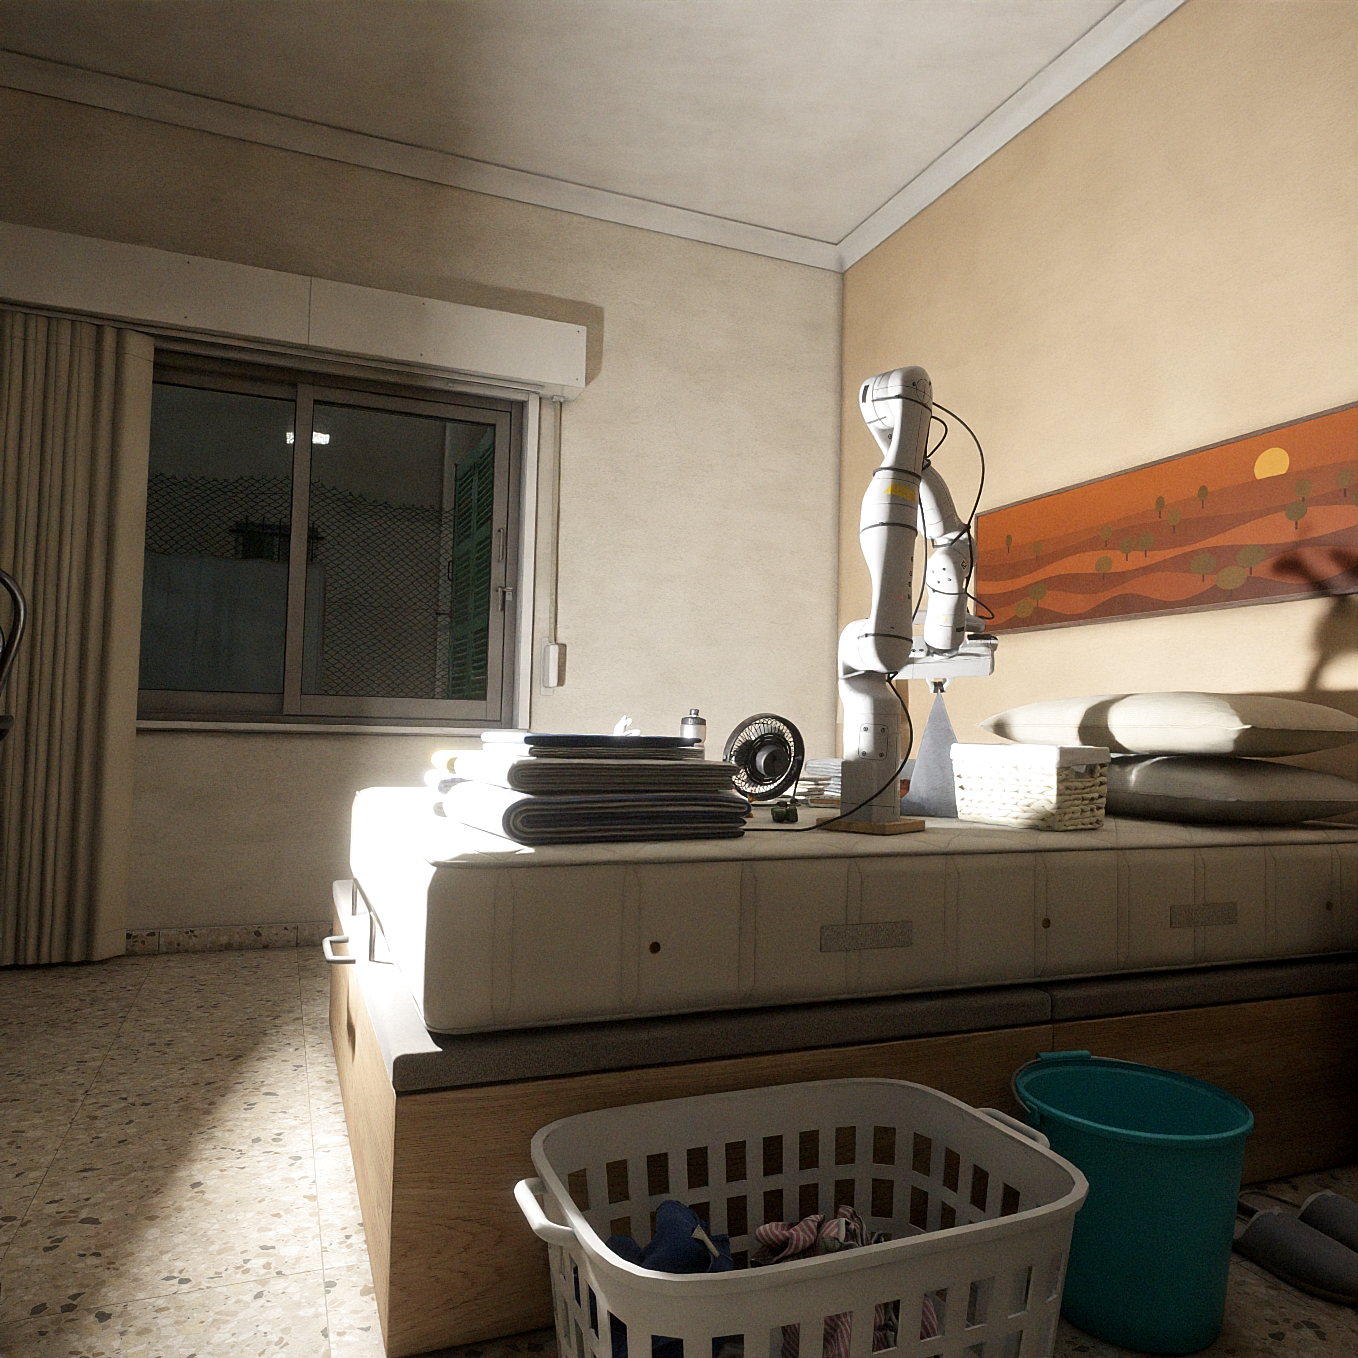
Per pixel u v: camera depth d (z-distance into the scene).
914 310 3.614
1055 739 2.156
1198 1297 1.187
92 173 3.093
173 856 3.110
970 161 3.329
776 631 3.926
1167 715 1.898
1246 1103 1.649
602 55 2.917
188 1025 2.370
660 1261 1.022
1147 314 2.625
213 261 3.056
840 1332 0.998
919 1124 1.312
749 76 2.994
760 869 1.351
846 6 2.696
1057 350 2.929
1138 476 2.596
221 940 3.141
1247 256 2.356
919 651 1.899
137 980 2.762
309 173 3.333
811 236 3.950
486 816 1.363
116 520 2.962
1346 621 2.101
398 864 1.469
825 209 3.744
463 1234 1.172
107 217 3.104
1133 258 2.677
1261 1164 1.656
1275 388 2.275
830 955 1.381
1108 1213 1.199
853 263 4.009
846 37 2.816
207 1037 2.285
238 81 3.077
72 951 2.876
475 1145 1.181
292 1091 1.964
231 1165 1.633
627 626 3.695
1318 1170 1.716
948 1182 1.426
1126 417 2.677
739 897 1.333
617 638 3.679
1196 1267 1.183
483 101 3.146
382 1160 1.246
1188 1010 1.609
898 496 1.608
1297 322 2.231
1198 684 2.433
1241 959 1.684
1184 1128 1.367
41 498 2.897
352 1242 1.401
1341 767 2.098
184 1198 1.517
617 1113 1.215
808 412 4.015
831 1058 1.362
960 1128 1.254
